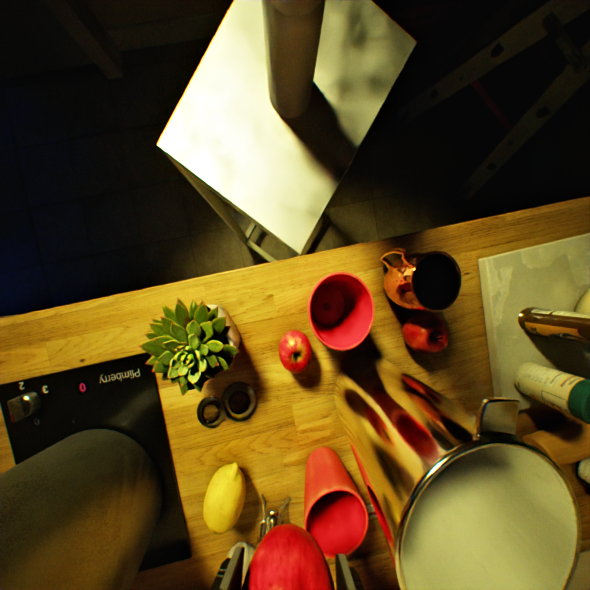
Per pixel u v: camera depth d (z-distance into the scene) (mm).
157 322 269
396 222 1290
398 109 1180
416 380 266
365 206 1274
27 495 228
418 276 365
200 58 1179
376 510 197
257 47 365
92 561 225
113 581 236
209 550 383
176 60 1173
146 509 313
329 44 371
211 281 358
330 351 376
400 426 198
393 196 1280
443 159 1285
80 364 353
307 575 114
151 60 1166
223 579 108
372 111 382
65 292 1206
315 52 287
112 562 242
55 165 1168
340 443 386
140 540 291
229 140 371
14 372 348
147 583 380
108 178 1186
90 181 1182
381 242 370
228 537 384
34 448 353
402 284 299
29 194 1168
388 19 374
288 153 377
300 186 382
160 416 361
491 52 767
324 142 380
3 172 1155
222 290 360
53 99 1149
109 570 236
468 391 395
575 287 376
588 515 388
